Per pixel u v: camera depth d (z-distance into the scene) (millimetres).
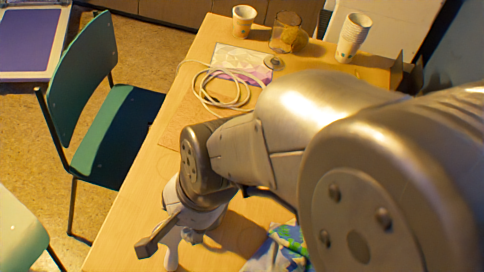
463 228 90
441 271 95
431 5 1158
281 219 801
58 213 1592
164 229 441
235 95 1060
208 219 445
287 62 1163
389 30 1265
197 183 339
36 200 1631
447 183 95
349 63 1168
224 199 381
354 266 130
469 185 94
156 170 885
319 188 144
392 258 111
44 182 1695
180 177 407
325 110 168
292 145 182
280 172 196
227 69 1131
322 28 1528
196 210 419
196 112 1010
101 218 1582
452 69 1109
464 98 126
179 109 1017
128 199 831
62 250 1479
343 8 1279
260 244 762
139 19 2577
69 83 1128
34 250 1031
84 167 1214
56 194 1655
